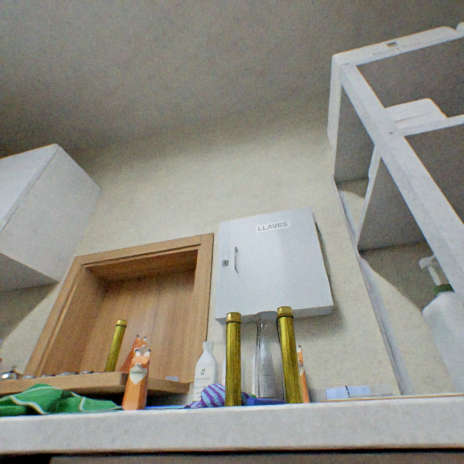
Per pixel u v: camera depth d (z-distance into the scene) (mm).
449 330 514
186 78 1365
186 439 209
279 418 203
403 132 476
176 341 965
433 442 174
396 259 778
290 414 202
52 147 1130
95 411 318
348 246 842
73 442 229
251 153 1262
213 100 1467
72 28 1172
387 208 643
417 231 734
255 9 1139
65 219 1133
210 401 314
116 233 1161
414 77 691
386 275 757
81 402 340
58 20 1146
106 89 1397
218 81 1383
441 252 347
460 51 643
